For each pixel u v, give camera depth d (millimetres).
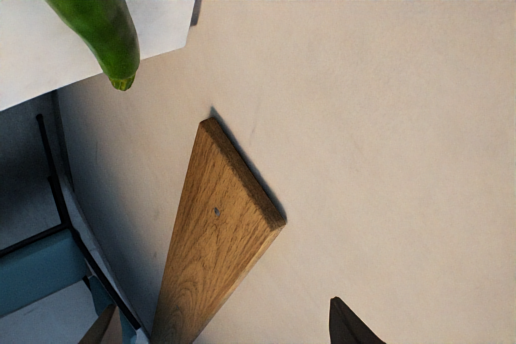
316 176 344
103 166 1018
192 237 584
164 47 388
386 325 339
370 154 286
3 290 1237
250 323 595
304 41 295
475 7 184
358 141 290
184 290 739
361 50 257
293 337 497
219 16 367
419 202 265
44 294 1480
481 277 241
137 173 773
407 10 218
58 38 300
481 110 205
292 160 362
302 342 482
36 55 298
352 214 324
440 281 272
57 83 339
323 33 277
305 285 424
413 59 228
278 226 399
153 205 763
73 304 2602
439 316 284
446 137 230
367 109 272
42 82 326
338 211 337
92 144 1041
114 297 1203
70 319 2547
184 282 716
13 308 1406
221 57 391
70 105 1130
